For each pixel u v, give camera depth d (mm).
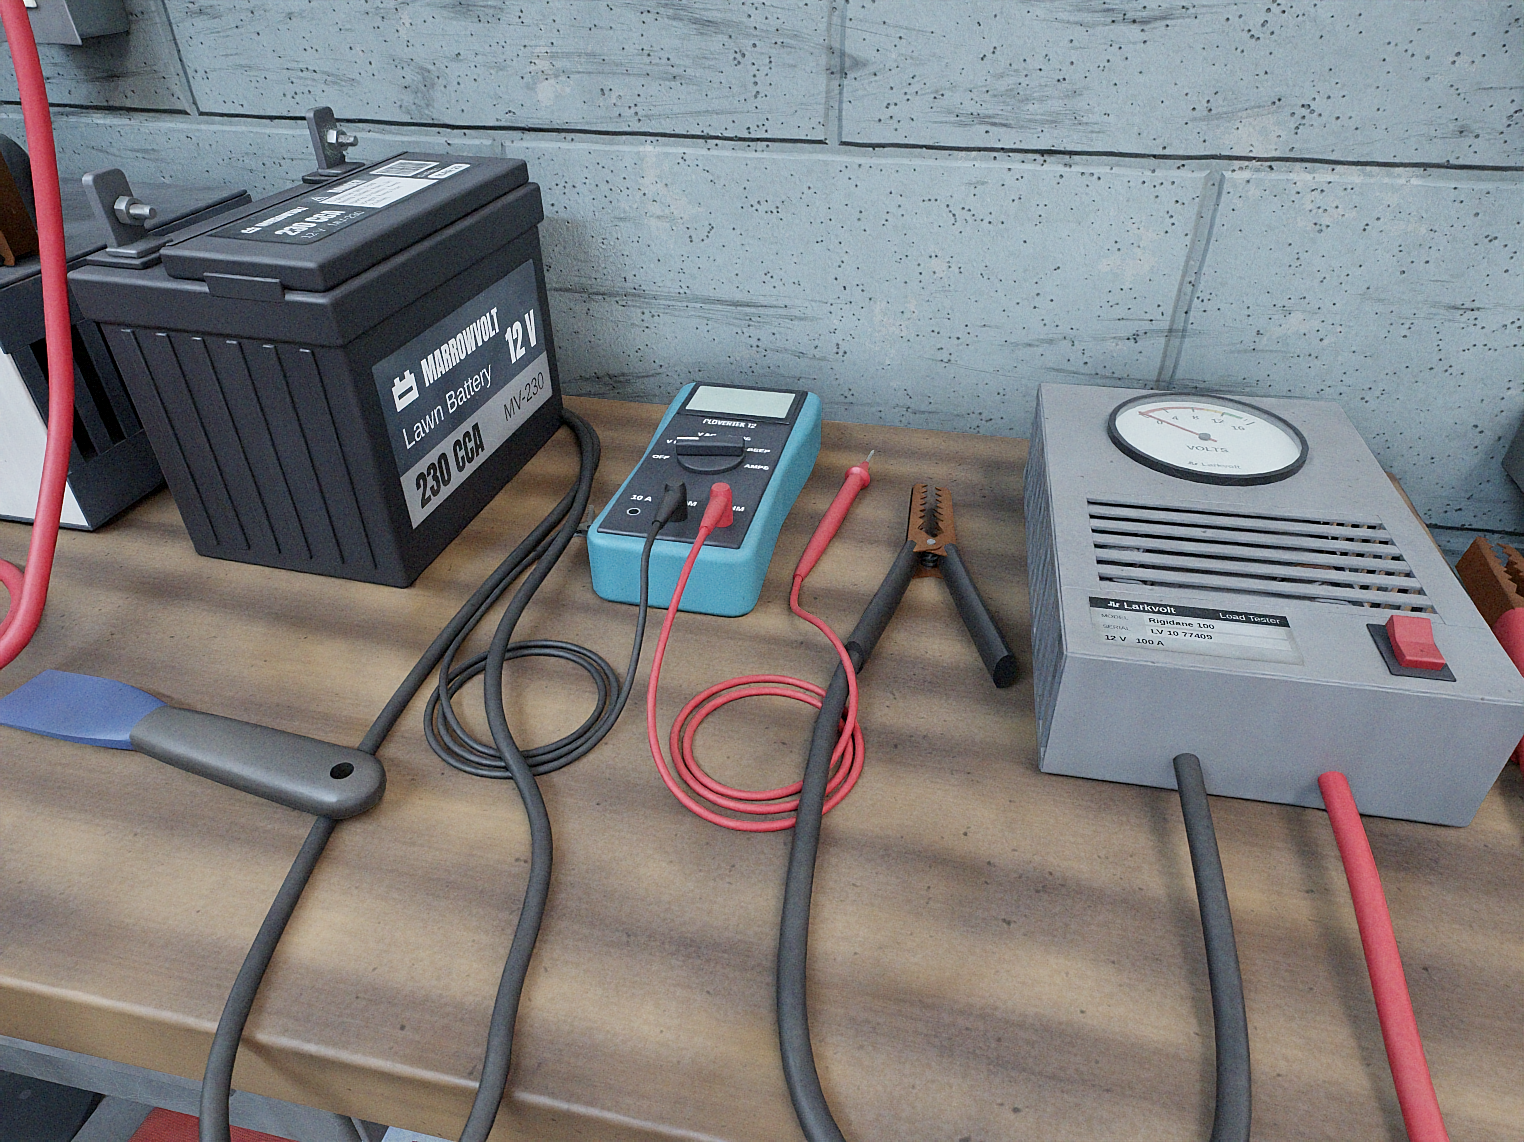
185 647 449
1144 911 332
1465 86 468
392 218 443
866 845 355
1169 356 568
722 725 406
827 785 374
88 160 649
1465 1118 277
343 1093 305
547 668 436
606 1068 289
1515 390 539
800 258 582
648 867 347
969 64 506
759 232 579
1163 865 347
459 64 562
